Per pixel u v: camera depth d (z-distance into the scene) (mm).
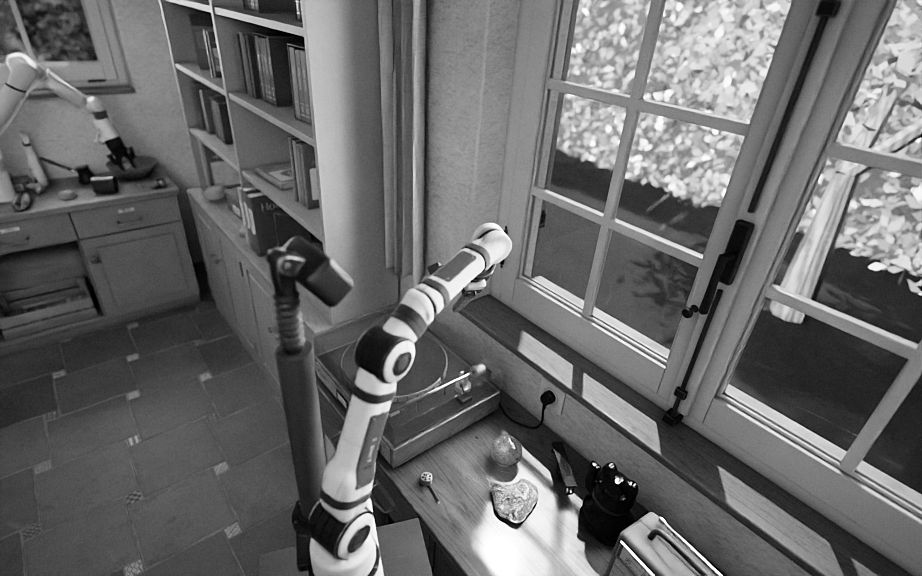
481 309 1548
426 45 1369
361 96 1446
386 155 1526
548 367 1329
